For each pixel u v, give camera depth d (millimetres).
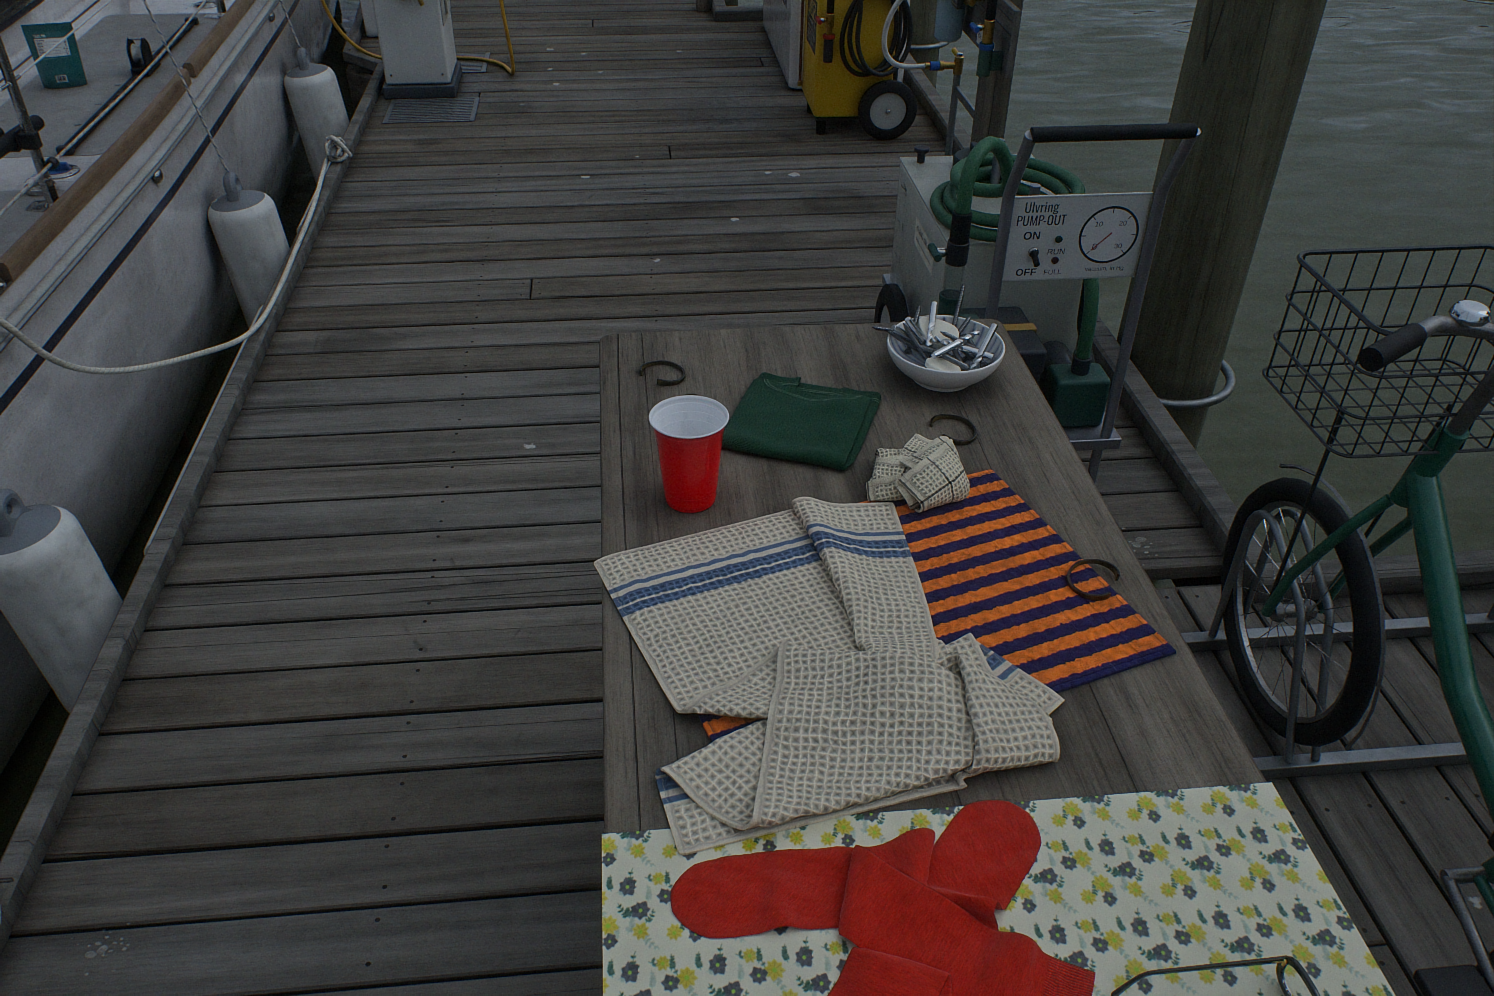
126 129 3283
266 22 4673
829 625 1272
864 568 1336
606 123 5025
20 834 2029
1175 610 2593
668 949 968
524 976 1882
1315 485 1987
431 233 4122
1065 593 1322
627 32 6118
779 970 954
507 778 2201
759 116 5115
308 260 3941
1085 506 1459
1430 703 2379
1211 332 3286
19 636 2527
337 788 2178
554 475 2975
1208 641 2474
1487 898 1682
